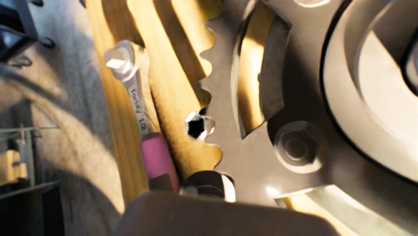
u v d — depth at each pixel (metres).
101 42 0.300
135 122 0.264
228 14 0.112
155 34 0.246
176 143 0.230
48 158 2.267
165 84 0.238
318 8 0.090
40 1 2.228
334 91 0.086
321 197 0.096
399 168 0.077
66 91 2.100
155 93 0.247
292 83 0.095
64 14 2.088
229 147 0.112
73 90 2.037
